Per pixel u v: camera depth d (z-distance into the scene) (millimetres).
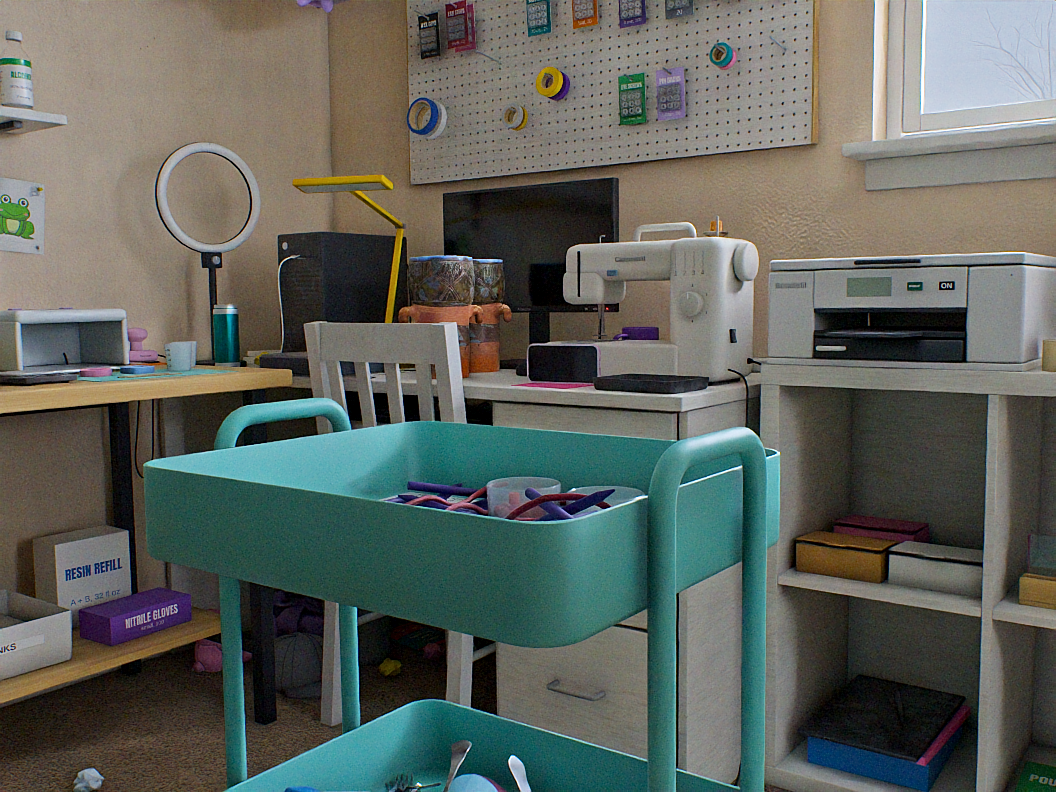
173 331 2604
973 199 1970
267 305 2843
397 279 2655
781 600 1858
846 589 1763
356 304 2541
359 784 1019
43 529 2351
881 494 2103
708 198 2300
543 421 1835
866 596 1743
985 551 1623
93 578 2243
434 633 2715
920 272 1650
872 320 1988
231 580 890
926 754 1775
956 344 1623
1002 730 1735
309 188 2267
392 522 631
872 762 1822
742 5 2190
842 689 2051
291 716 2215
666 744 636
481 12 2606
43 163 2312
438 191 2772
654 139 2342
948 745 1892
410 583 626
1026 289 1569
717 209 2289
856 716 1918
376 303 2597
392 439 1034
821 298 1751
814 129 2121
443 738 1085
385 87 2857
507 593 580
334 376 2067
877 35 2070
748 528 741
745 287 1897
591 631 594
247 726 2166
